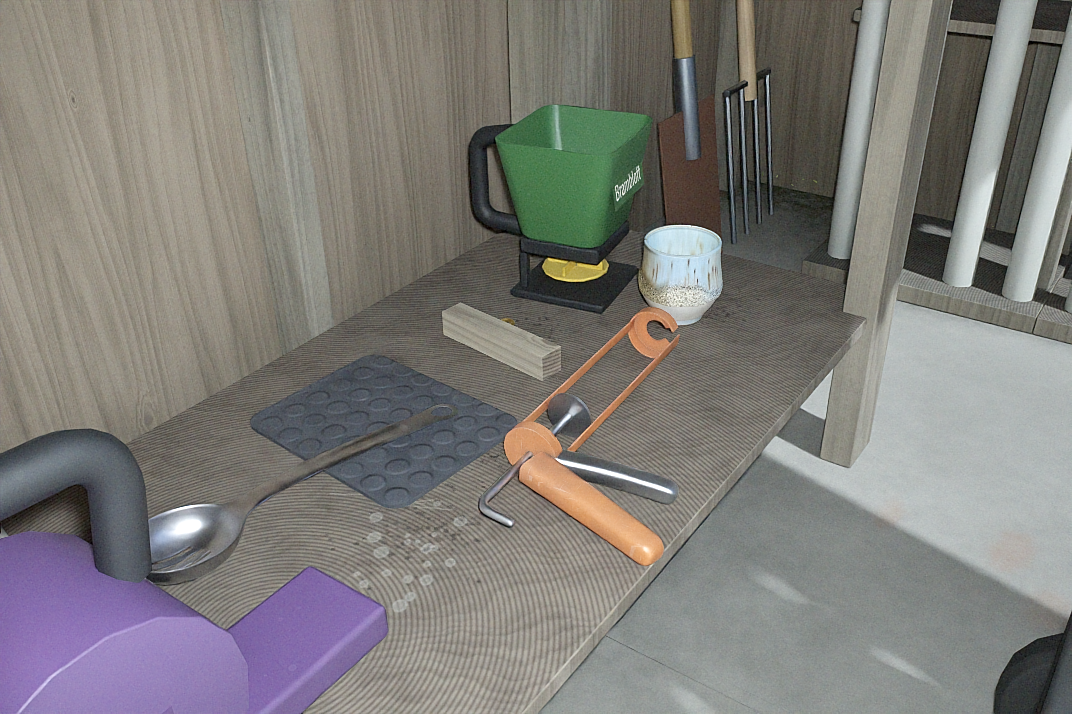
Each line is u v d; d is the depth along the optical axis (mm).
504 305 1163
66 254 916
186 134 984
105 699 493
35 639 482
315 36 1082
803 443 1267
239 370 1130
